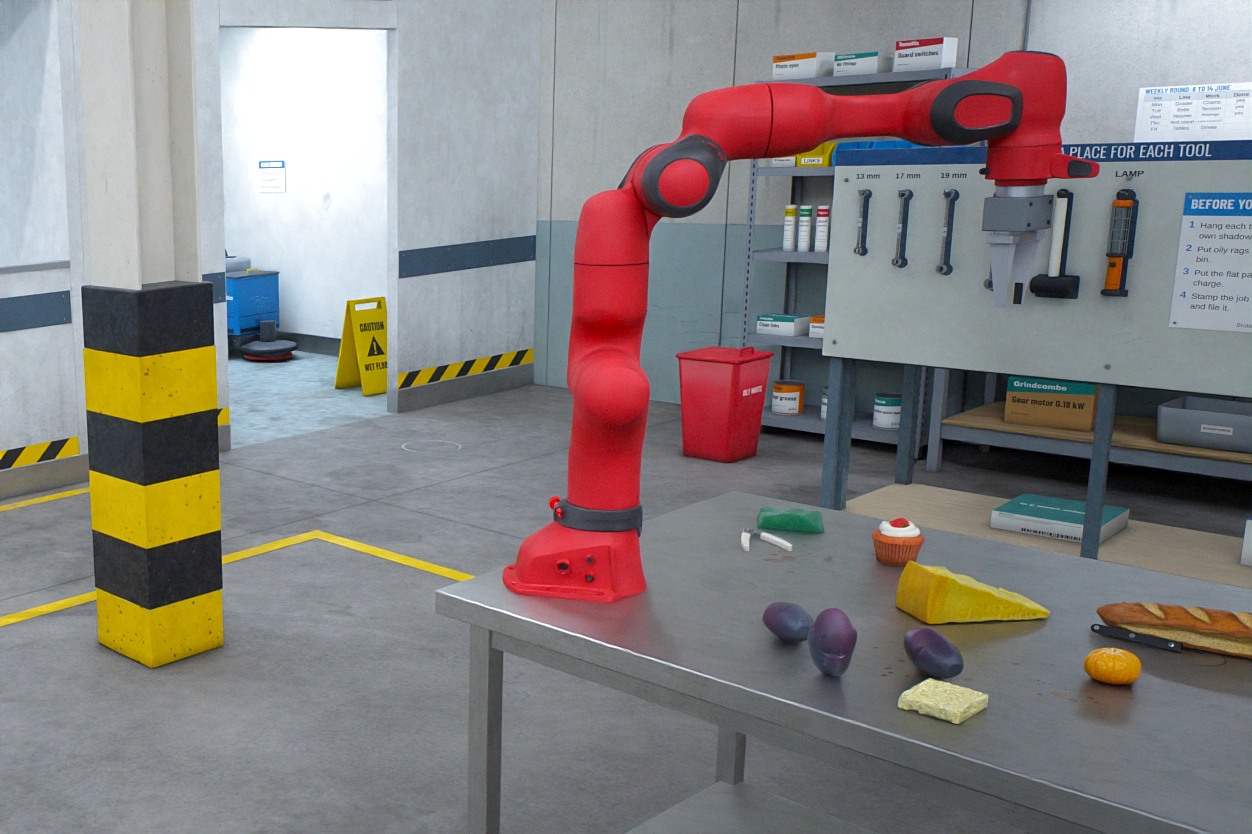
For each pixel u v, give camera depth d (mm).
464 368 8093
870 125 1984
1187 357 3718
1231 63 5405
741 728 1804
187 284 4013
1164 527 4315
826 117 1912
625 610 2033
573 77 7914
